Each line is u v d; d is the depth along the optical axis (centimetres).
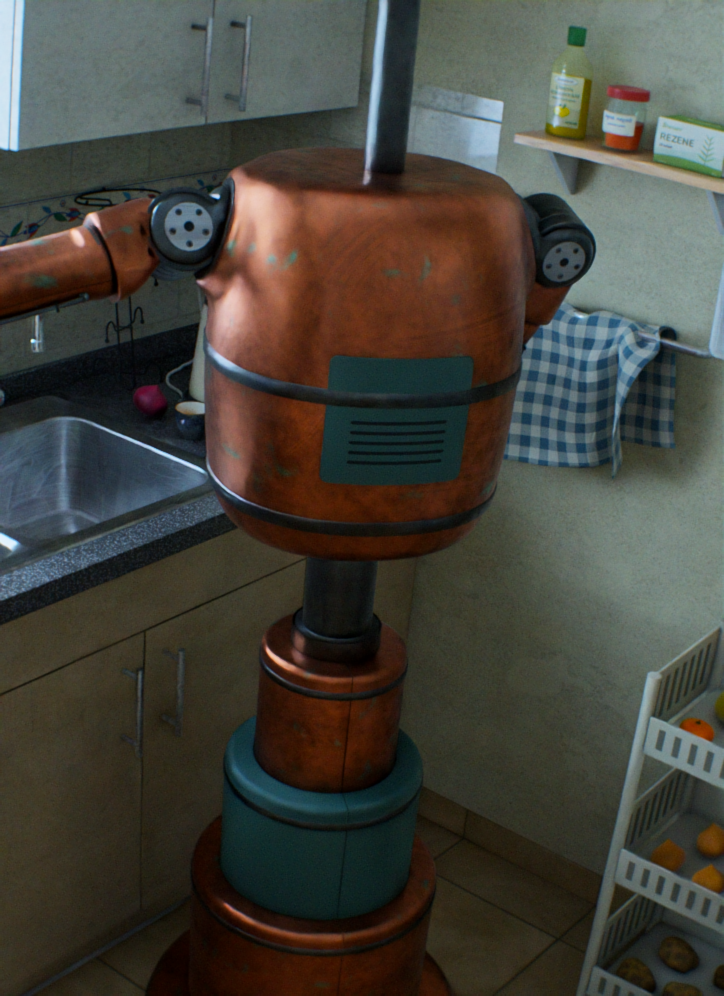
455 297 176.4
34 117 219.8
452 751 310.9
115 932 272.8
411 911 220.5
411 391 178.7
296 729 209.0
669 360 248.5
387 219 171.9
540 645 288.7
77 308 285.7
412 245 172.8
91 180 277.2
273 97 260.2
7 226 264.9
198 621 251.7
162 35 234.3
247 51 244.9
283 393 179.1
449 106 267.6
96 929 256.8
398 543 189.4
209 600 252.3
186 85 242.6
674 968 268.8
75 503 277.4
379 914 218.8
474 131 265.8
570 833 296.7
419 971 231.9
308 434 180.5
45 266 174.2
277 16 253.6
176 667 251.0
